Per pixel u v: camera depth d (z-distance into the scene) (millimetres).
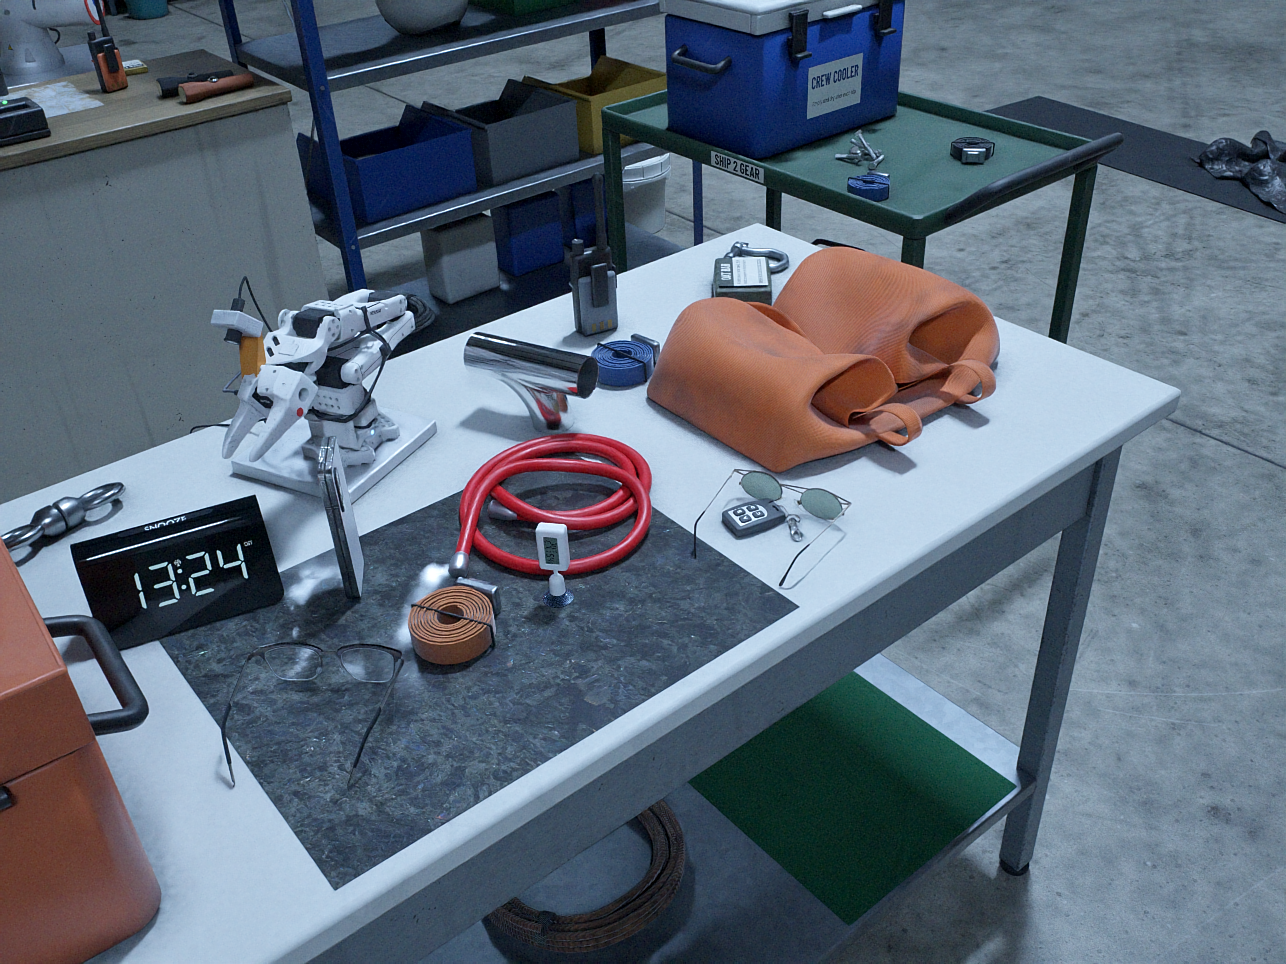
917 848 1726
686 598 1163
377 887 899
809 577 1183
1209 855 1980
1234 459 2941
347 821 951
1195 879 1943
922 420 1418
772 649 1106
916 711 1953
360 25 3213
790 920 1637
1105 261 3929
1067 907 1909
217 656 1121
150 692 1085
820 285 1559
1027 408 1431
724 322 1449
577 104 3425
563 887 1697
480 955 1612
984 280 3848
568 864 1730
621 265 2961
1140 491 2846
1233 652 2377
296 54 2983
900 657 2406
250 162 2751
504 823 959
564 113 3334
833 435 1331
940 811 1780
